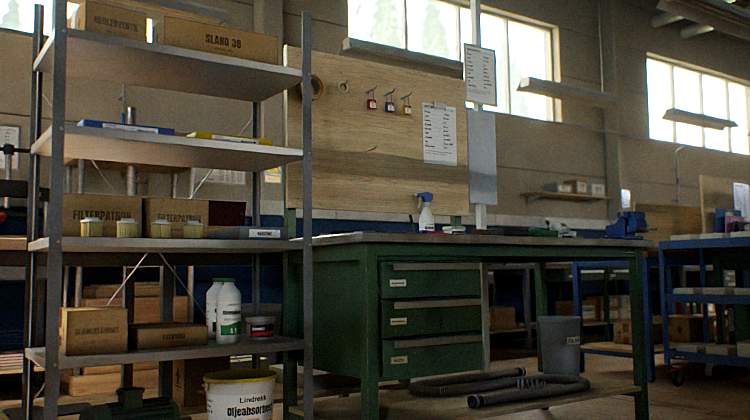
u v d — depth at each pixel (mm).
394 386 3351
